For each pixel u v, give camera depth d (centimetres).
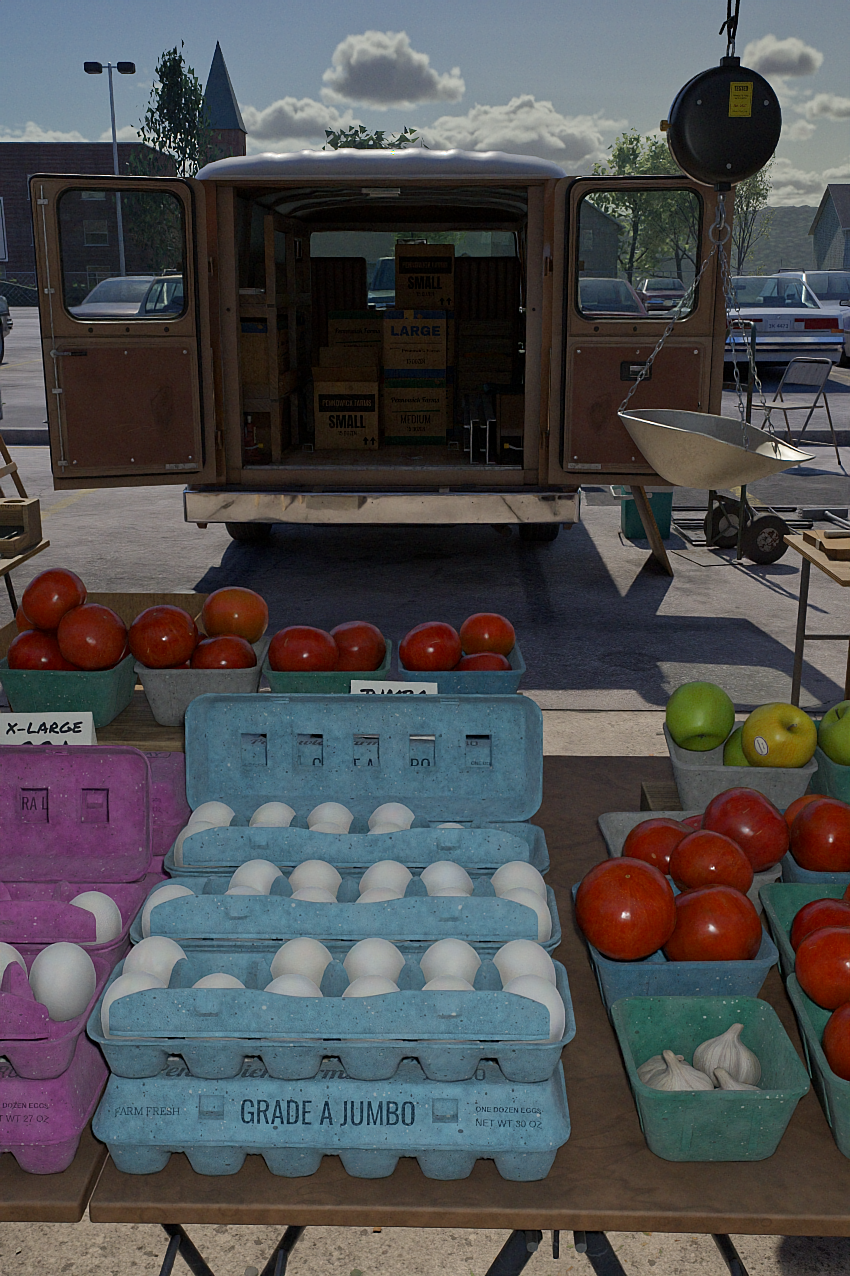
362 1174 84.3
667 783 142.4
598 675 445.4
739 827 110.0
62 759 105.2
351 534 701.5
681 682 437.4
